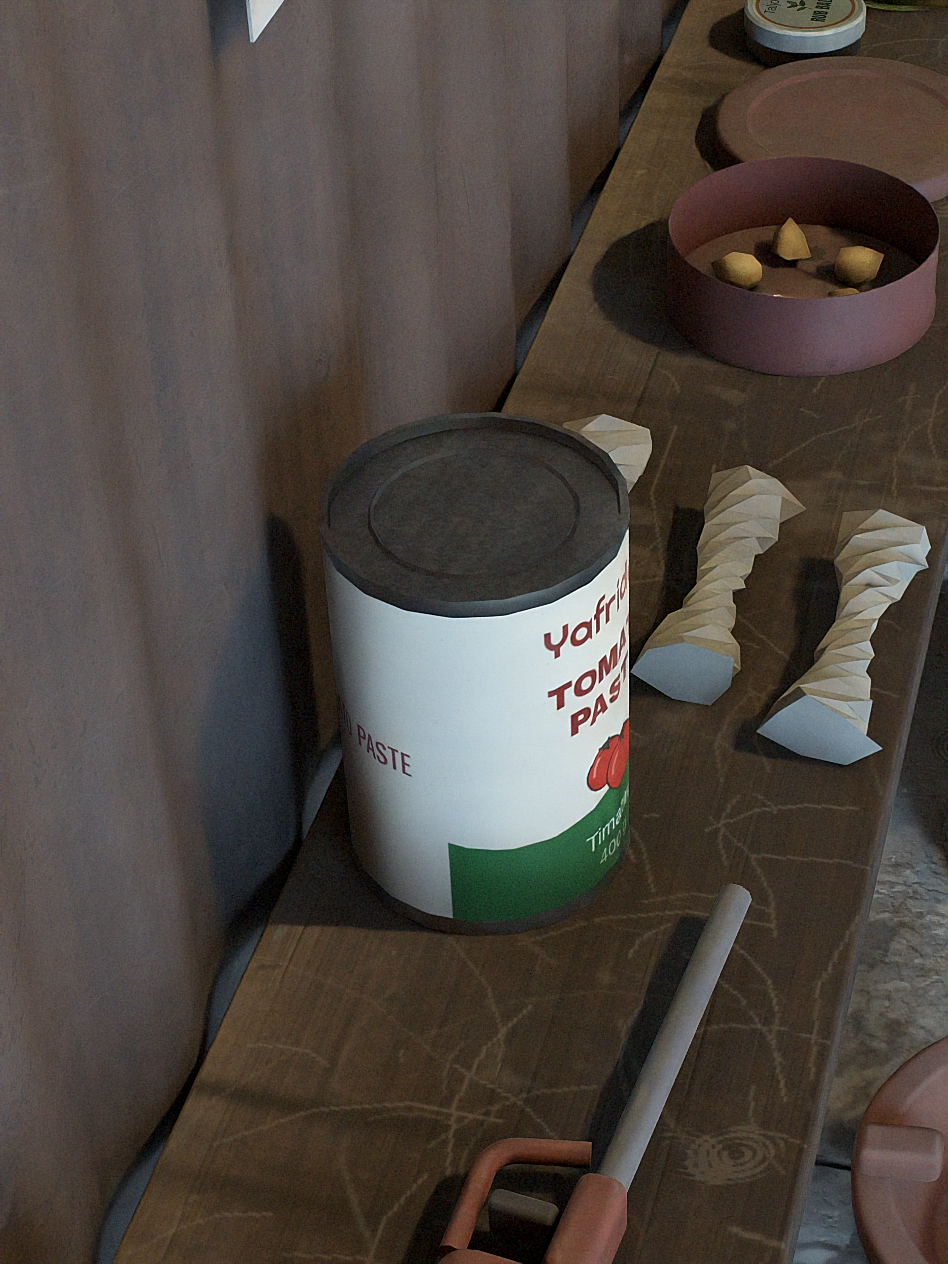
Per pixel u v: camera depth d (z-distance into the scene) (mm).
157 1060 605
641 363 840
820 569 754
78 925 557
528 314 889
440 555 595
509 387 846
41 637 510
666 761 694
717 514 751
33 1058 526
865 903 653
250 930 673
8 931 505
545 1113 604
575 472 617
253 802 650
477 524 603
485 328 816
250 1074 616
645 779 689
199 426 573
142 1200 589
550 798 622
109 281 526
